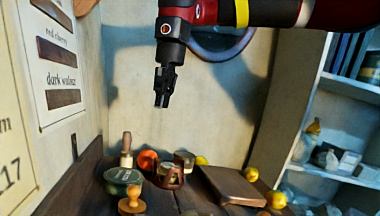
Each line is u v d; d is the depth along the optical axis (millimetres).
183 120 732
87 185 490
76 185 395
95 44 502
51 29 219
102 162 630
